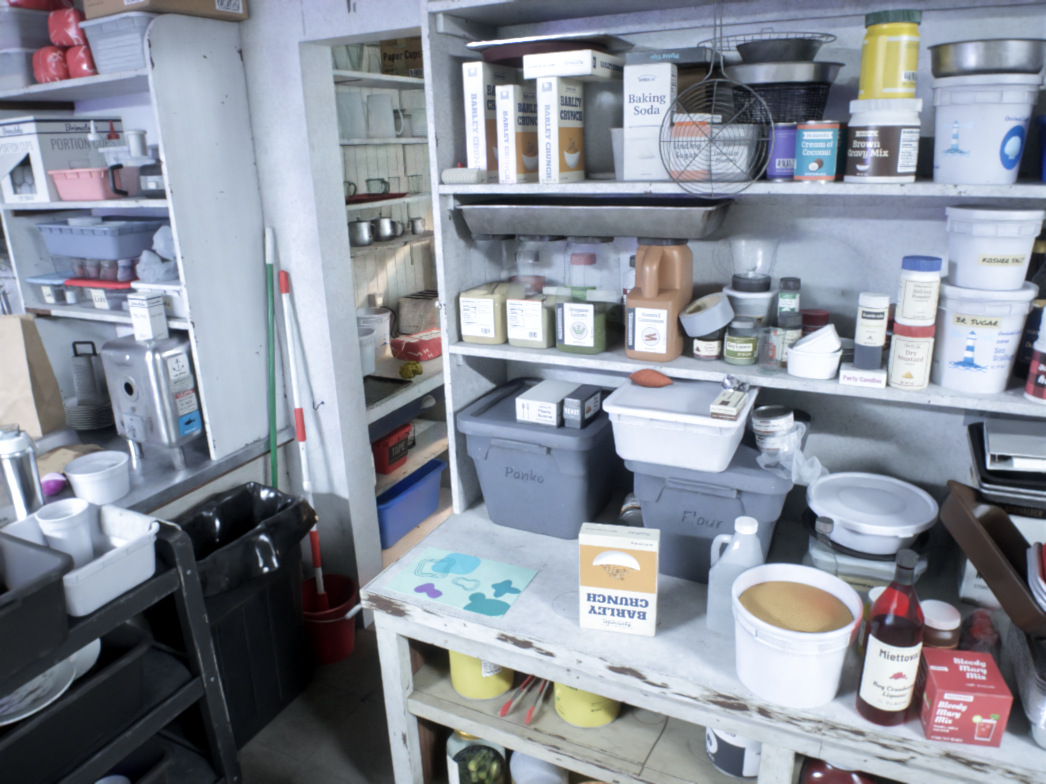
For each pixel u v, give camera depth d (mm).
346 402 2556
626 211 1583
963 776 1162
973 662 1208
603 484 1922
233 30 2212
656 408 1492
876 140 1311
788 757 1337
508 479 1847
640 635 1486
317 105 2262
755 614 1307
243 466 2516
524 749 1653
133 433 2269
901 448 1739
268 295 2426
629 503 1880
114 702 1635
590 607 1492
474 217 1752
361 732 2286
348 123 3439
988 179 1268
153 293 2209
